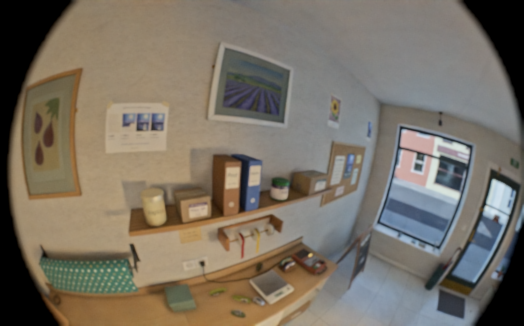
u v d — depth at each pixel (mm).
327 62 1149
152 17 379
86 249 412
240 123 851
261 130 944
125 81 441
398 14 354
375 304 1358
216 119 742
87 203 427
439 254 1376
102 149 453
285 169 1148
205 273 948
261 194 1006
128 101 481
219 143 810
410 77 973
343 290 1727
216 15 560
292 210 1326
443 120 1368
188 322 578
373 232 2463
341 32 758
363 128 1867
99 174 461
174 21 457
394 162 2322
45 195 215
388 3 315
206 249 912
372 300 1442
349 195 2064
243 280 1013
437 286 1165
